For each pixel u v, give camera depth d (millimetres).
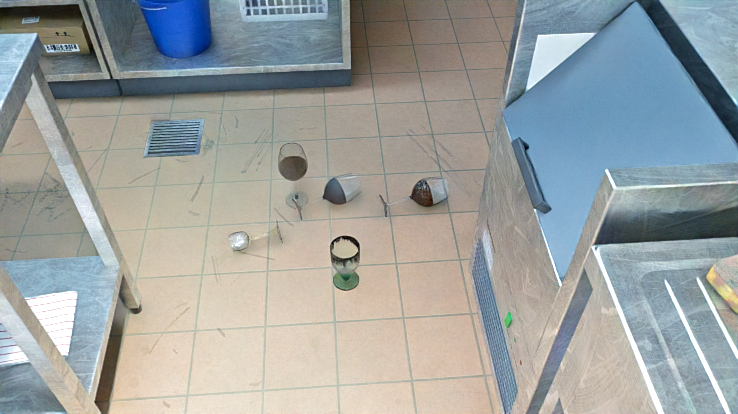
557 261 1116
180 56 2505
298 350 1813
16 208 2179
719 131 979
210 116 2511
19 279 1688
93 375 1502
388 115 2518
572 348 1069
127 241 2082
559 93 1286
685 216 929
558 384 1100
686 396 758
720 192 897
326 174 2293
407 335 1847
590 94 1219
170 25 2388
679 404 749
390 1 3101
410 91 2622
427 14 3022
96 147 2388
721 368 788
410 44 2852
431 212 2170
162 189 2241
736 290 828
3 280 1115
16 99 1176
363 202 2201
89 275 1698
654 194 889
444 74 2701
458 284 1969
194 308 1908
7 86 1157
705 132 997
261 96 2597
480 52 2811
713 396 763
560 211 1157
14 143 2402
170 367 1777
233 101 2575
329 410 1693
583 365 982
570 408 1048
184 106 2553
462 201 2205
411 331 1856
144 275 1990
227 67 2476
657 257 896
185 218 2150
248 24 2683
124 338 1838
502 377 1539
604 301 877
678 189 885
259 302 1923
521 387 1380
